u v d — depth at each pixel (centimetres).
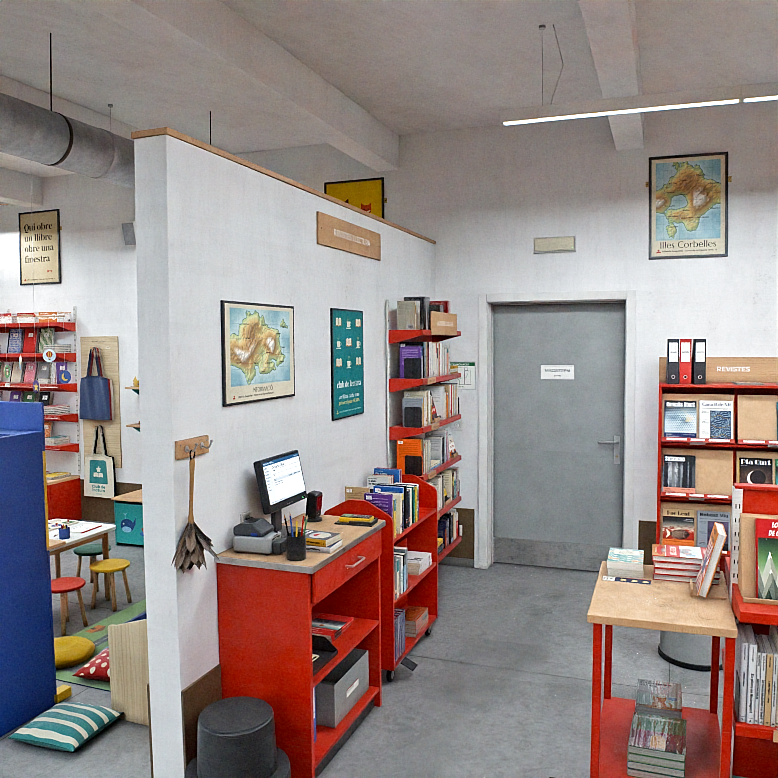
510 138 562.5
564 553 580.4
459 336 584.9
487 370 578.4
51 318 699.0
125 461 705.8
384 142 562.5
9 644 337.6
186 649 283.9
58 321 699.2
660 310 531.8
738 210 510.1
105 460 704.7
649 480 540.6
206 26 341.5
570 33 394.5
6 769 306.2
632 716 289.3
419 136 587.4
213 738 261.4
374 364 467.4
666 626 237.4
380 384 477.7
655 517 540.5
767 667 229.3
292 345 360.9
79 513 724.0
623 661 412.1
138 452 699.8
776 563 238.8
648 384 537.4
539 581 553.9
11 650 338.6
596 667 246.9
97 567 496.0
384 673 401.2
